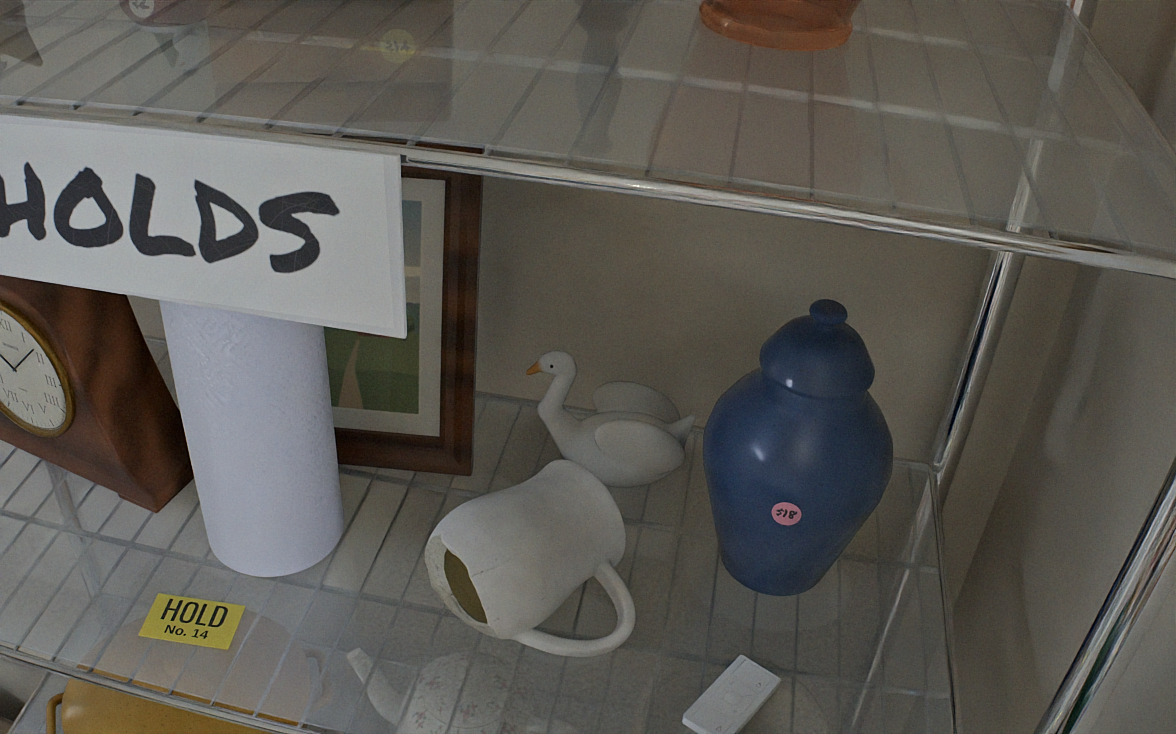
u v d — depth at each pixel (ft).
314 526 2.354
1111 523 2.160
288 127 2.799
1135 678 1.889
